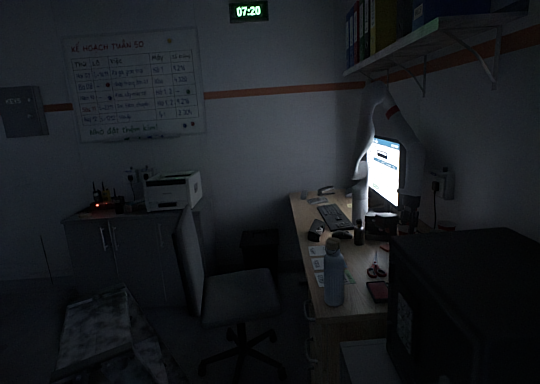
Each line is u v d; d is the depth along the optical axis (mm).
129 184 2642
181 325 2218
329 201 2210
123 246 2296
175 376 1356
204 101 2510
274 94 2510
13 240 2727
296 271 2841
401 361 756
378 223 1363
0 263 2771
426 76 1581
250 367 1803
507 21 998
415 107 1726
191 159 2608
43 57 2411
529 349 430
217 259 2806
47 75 2440
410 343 674
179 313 2359
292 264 2829
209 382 1717
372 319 983
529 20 938
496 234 750
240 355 1736
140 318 1236
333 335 1004
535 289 525
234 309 1545
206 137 2572
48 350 2052
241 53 2438
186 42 2395
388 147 1651
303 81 2494
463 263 628
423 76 1603
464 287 546
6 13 2338
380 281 1124
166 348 1316
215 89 2492
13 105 2395
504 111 1061
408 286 688
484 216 1195
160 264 2333
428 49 1422
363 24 1663
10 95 2379
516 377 439
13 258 2763
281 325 2147
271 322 2186
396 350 787
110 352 838
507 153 1058
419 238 761
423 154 1242
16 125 2428
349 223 1704
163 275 2353
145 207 2420
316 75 2486
